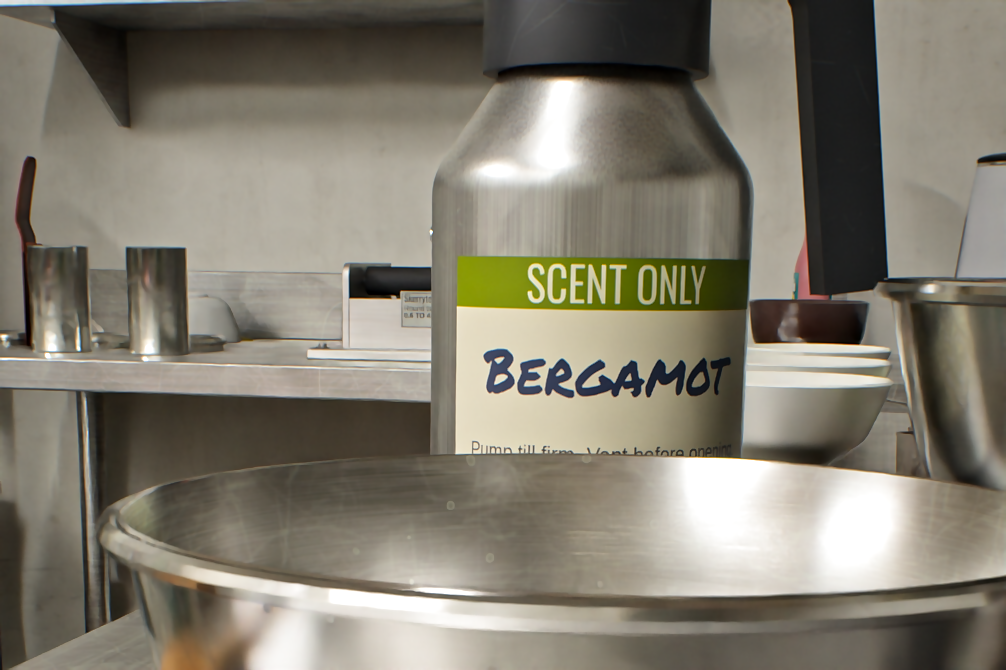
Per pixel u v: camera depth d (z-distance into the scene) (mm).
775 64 2123
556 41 509
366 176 2266
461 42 2202
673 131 510
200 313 2183
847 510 343
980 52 2069
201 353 1956
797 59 555
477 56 2201
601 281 505
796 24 551
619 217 502
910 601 213
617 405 514
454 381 536
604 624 206
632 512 363
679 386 519
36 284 1917
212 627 238
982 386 418
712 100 2149
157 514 298
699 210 511
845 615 210
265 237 2314
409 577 355
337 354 1859
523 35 514
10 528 2491
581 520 364
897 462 905
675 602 207
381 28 2221
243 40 2264
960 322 420
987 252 1697
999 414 415
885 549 336
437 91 2222
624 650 212
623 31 506
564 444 517
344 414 2343
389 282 1899
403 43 2219
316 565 342
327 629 222
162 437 2409
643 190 502
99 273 2356
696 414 525
